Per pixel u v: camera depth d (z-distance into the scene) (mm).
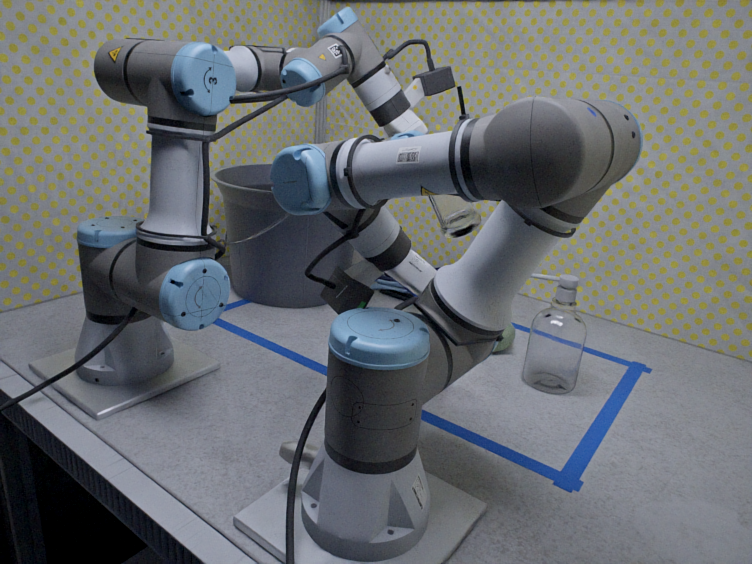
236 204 987
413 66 1234
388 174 450
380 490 489
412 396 476
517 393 813
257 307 1034
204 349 866
